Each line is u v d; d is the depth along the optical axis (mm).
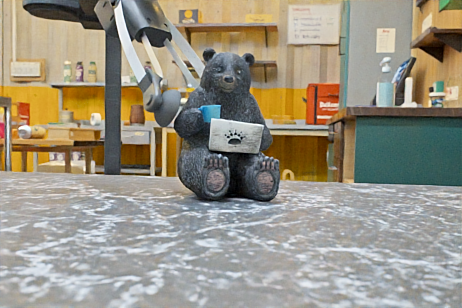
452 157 1887
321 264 226
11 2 4475
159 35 564
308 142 4178
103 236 279
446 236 300
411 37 3135
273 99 4214
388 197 506
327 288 189
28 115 3008
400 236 297
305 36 4118
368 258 239
